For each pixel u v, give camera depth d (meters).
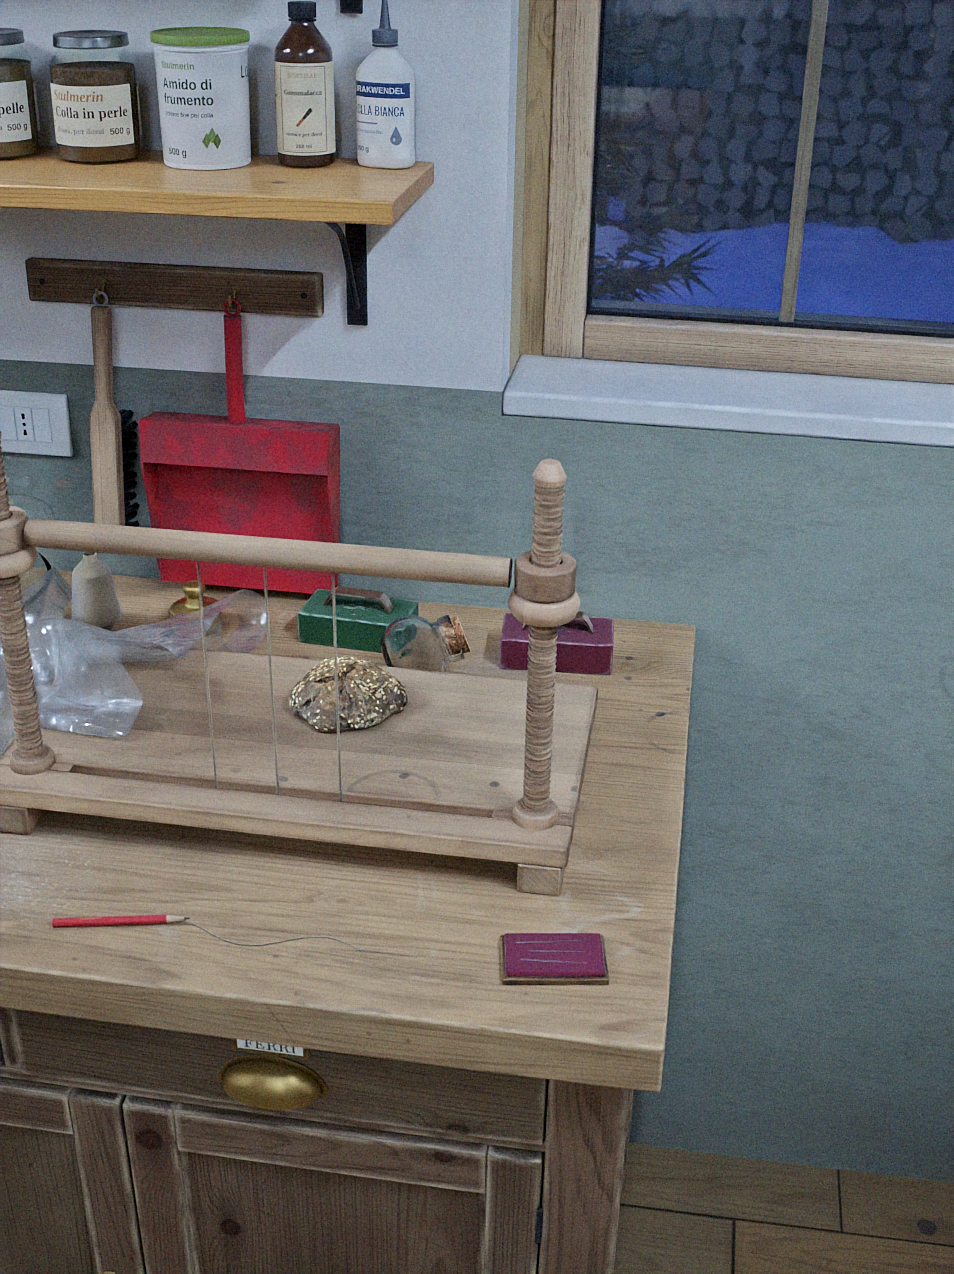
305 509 1.820
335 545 1.268
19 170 1.549
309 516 1.822
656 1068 1.190
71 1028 1.332
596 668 1.712
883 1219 2.139
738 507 1.760
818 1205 2.161
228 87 1.529
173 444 1.763
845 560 1.770
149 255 1.729
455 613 1.848
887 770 1.893
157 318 1.763
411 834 1.344
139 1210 1.431
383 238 1.677
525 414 1.749
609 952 1.283
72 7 1.610
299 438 1.737
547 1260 1.373
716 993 2.102
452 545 1.841
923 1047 2.090
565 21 1.675
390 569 1.258
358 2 1.555
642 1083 1.200
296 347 1.753
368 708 1.498
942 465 1.697
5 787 1.394
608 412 1.731
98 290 1.739
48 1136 1.414
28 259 1.738
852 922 2.010
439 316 1.709
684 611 1.834
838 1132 2.189
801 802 1.934
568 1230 1.350
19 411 1.839
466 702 1.549
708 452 1.734
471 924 1.314
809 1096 2.165
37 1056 1.356
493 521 1.818
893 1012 2.070
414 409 1.766
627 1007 1.222
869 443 1.699
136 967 1.253
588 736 1.497
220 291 1.717
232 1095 1.309
